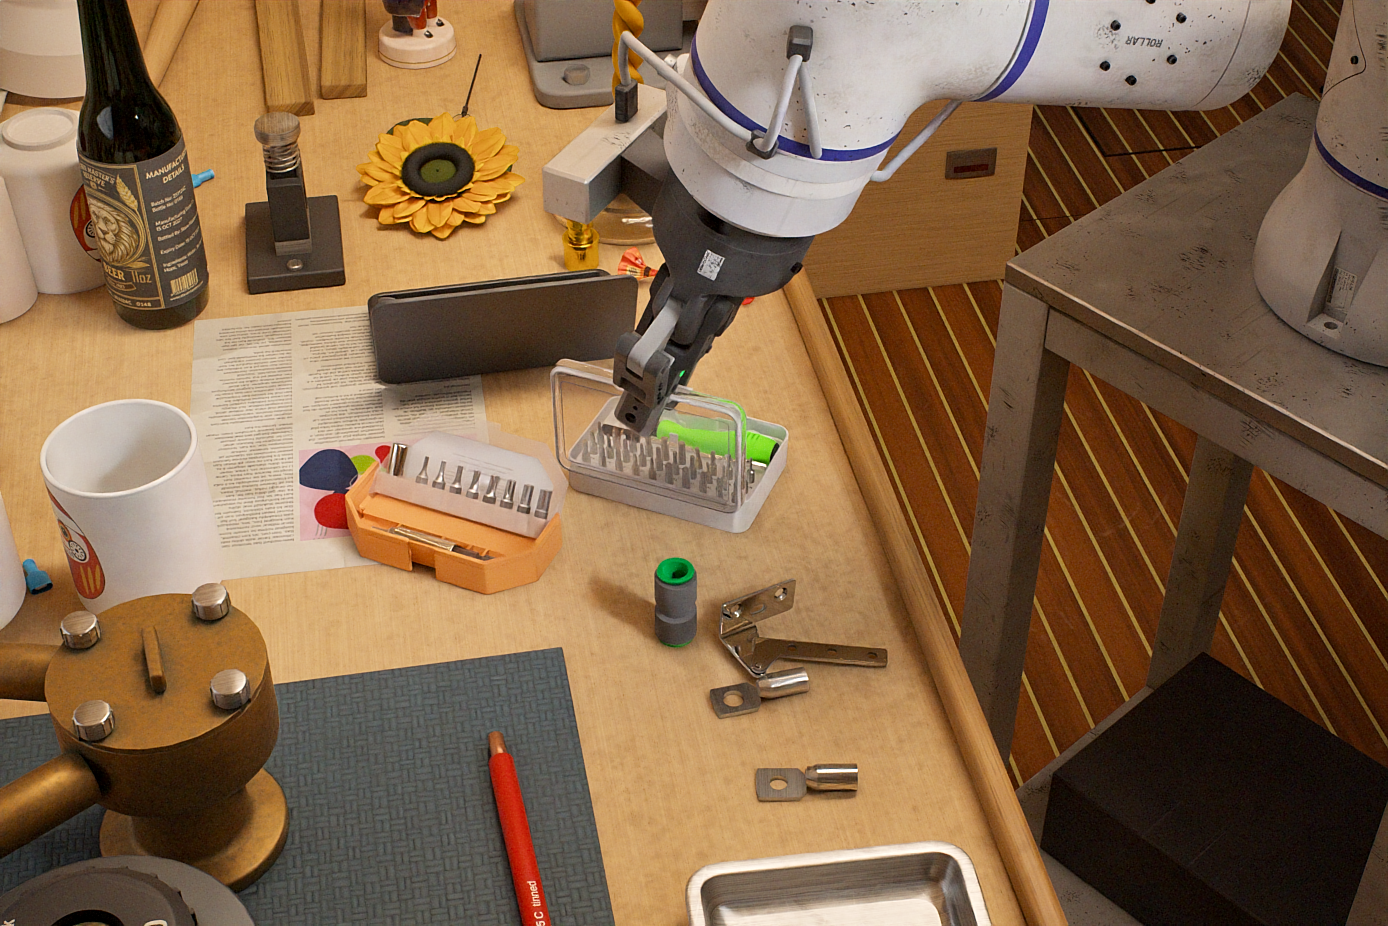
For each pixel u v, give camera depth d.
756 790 0.938
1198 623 1.863
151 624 0.865
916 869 0.889
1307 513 2.462
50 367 1.189
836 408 1.140
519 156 1.374
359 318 1.228
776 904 0.884
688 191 0.902
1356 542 2.422
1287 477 1.280
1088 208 2.989
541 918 0.866
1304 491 1.275
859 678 0.997
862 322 2.764
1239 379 1.280
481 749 0.955
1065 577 2.372
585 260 1.260
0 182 1.191
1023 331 1.399
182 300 1.206
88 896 0.676
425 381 1.180
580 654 1.008
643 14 1.434
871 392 2.644
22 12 1.386
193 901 0.702
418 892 0.890
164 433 1.014
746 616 1.011
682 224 0.917
